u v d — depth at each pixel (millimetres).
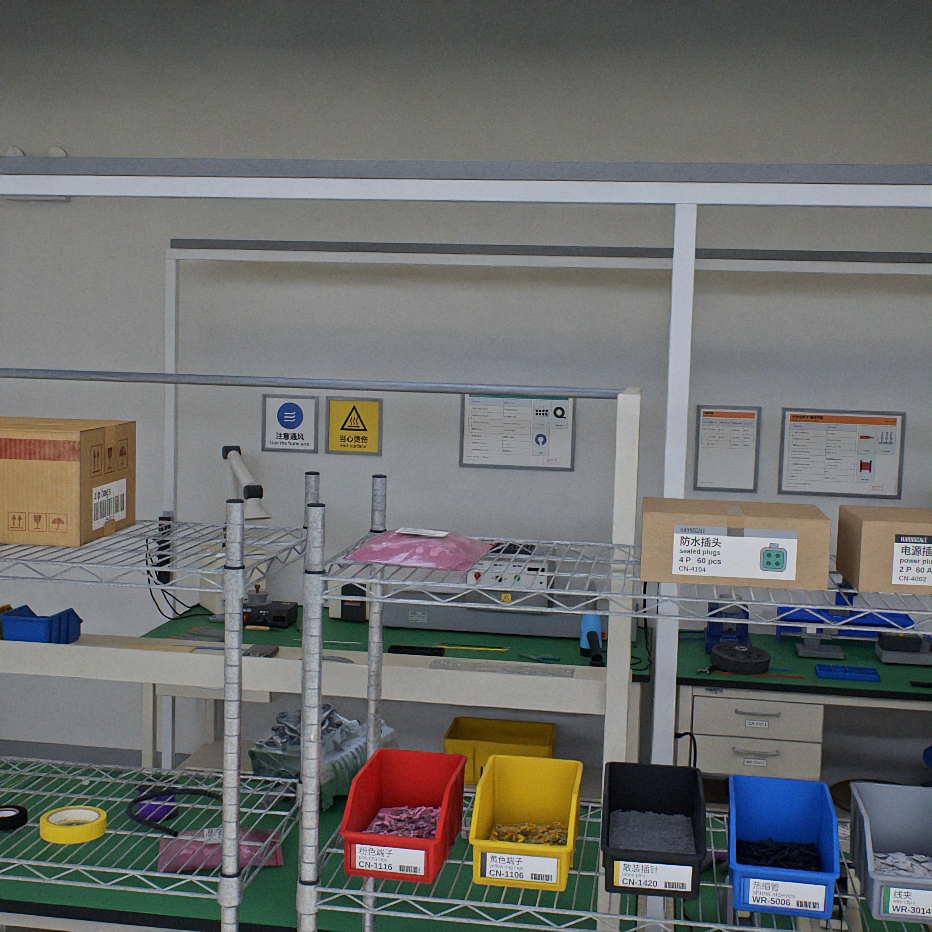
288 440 5260
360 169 2558
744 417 4986
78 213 5315
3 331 5407
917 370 4883
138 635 5435
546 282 5059
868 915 2551
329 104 5125
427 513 5208
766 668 4423
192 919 2457
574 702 2350
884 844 2041
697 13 4890
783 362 4953
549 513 5135
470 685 2376
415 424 5184
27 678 5526
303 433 5248
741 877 1841
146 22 5205
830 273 4900
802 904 1828
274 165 2583
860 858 1949
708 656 4638
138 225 5282
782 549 1846
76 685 5495
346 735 3069
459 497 5183
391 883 2635
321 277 5189
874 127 4832
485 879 1903
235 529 1861
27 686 5529
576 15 4956
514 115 5022
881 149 4835
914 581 1839
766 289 4939
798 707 4326
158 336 5310
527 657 4518
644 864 1880
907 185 2415
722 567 1860
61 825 2026
